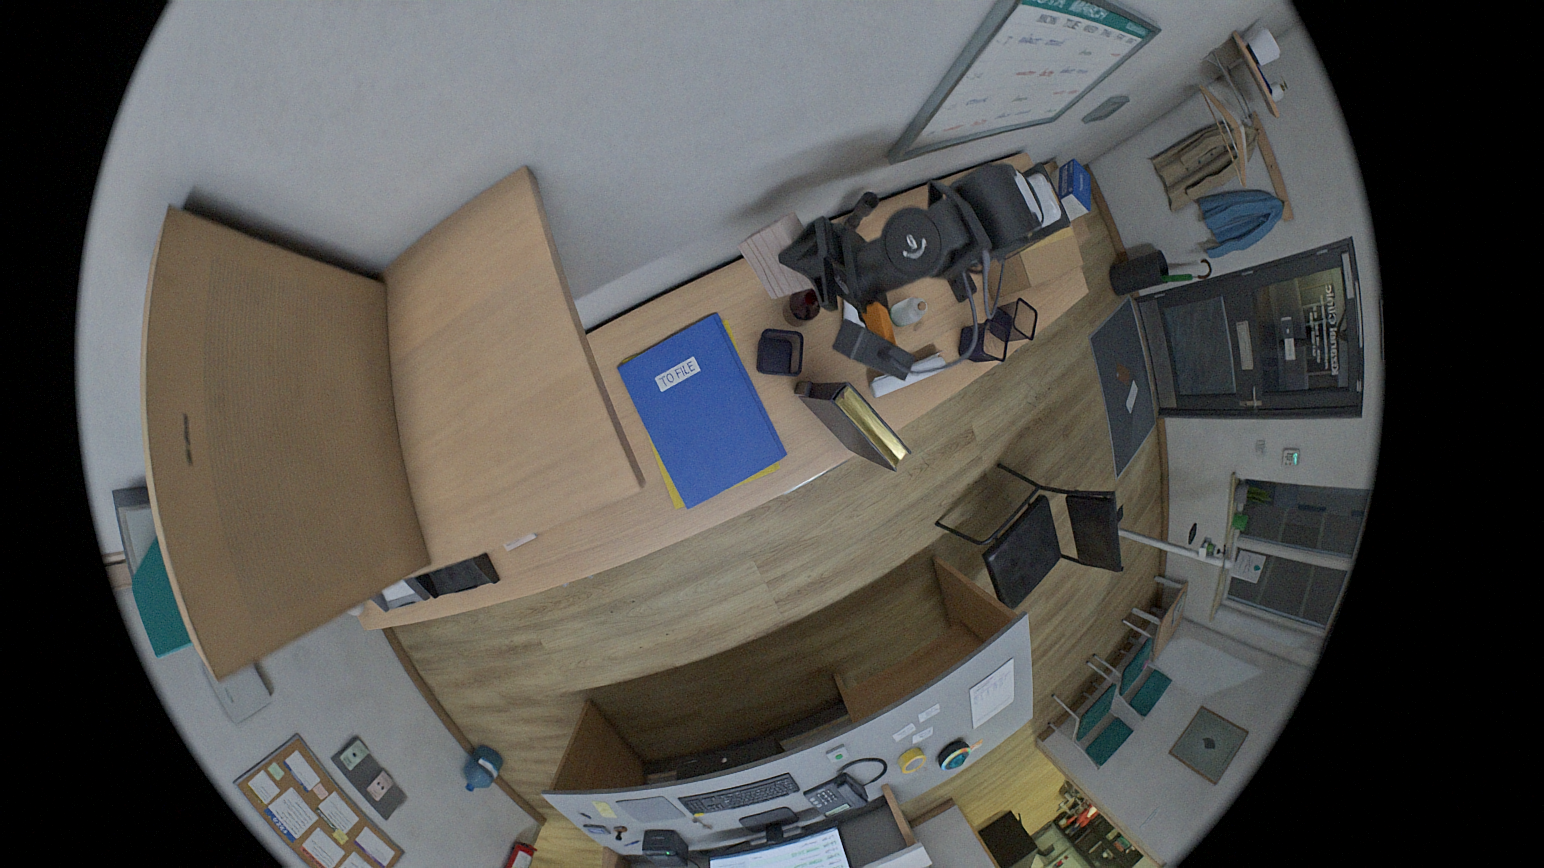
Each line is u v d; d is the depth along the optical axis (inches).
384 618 27.40
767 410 30.60
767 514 64.64
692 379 30.14
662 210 18.67
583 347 10.28
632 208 17.05
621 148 12.49
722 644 62.52
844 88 14.08
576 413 10.05
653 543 29.58
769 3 8.32
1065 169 41.23
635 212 17.55
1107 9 7.97
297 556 4.24
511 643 60.80
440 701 57.70
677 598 63.04
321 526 5.41
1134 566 65.24
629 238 19.88
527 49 6.63
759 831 31.58
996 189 10.23
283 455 4.70
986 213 10.76
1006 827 48.21
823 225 14.99
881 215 32.06
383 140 6.07
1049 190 13.87
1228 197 25.91
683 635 62.47
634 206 16.97
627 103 10.41
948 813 52.80
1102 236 71.67
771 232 17.66
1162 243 53.59
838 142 19.17
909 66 13.48
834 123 16.92
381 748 30.92
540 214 10.57
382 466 8.59
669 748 59.83
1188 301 50.18
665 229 20.98
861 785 32.83
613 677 61.15
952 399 66.96
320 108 3.82
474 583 28.30
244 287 3.76
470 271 10.24
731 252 30.57
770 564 63.99
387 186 7.43
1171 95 24.41
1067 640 63.32
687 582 63.34
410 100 5.71
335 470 6.52
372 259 9.36
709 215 21.89
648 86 10.08
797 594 63.67
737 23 8.80
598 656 61.47
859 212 27.62
